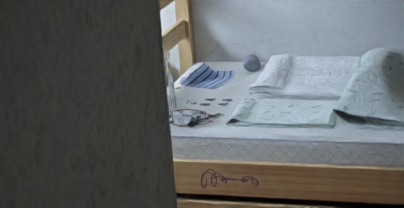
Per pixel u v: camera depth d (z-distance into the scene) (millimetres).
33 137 362
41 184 369
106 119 430
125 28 450
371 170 3052
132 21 459
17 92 349
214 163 3199
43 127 370
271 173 3153
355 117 3218
